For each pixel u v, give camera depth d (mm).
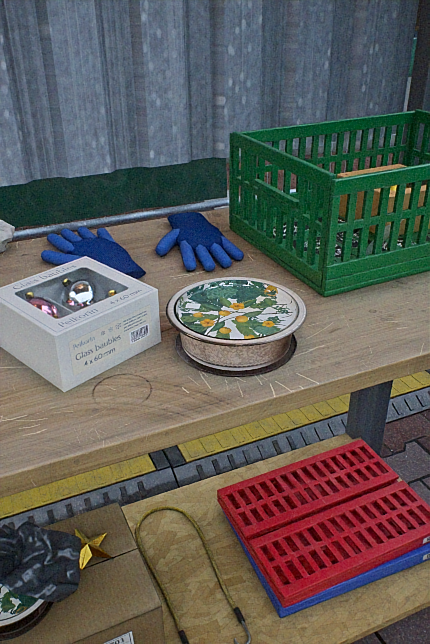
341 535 1246
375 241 855
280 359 716
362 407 1560
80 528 1144
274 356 704
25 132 1014
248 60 1100
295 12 1099
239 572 1254
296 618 1164
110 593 1024
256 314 730
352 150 1122
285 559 1196
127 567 1068
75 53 977
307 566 1200
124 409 642
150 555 1292
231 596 1206
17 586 967
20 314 673
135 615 989
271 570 1174
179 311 738
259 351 685
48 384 682
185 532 1344
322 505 1314
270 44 1118
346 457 1472
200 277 918
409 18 1211
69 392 669
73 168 1061
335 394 698
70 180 2777
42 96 1000
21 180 1034
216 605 1189
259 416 663
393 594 1207
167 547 1310
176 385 679
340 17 1150
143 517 1373
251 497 1337
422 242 895
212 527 1356
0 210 2729
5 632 954
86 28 966
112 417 631
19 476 567
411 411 1976
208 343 665
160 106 1073
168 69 1049
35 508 1590
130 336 715
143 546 1312
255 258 978
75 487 1646
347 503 1318
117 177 2882
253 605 1188
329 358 724
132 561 1078
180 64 1053
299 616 1167
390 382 1632
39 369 693
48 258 953
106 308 682
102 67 1007
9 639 954
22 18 936
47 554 1008
